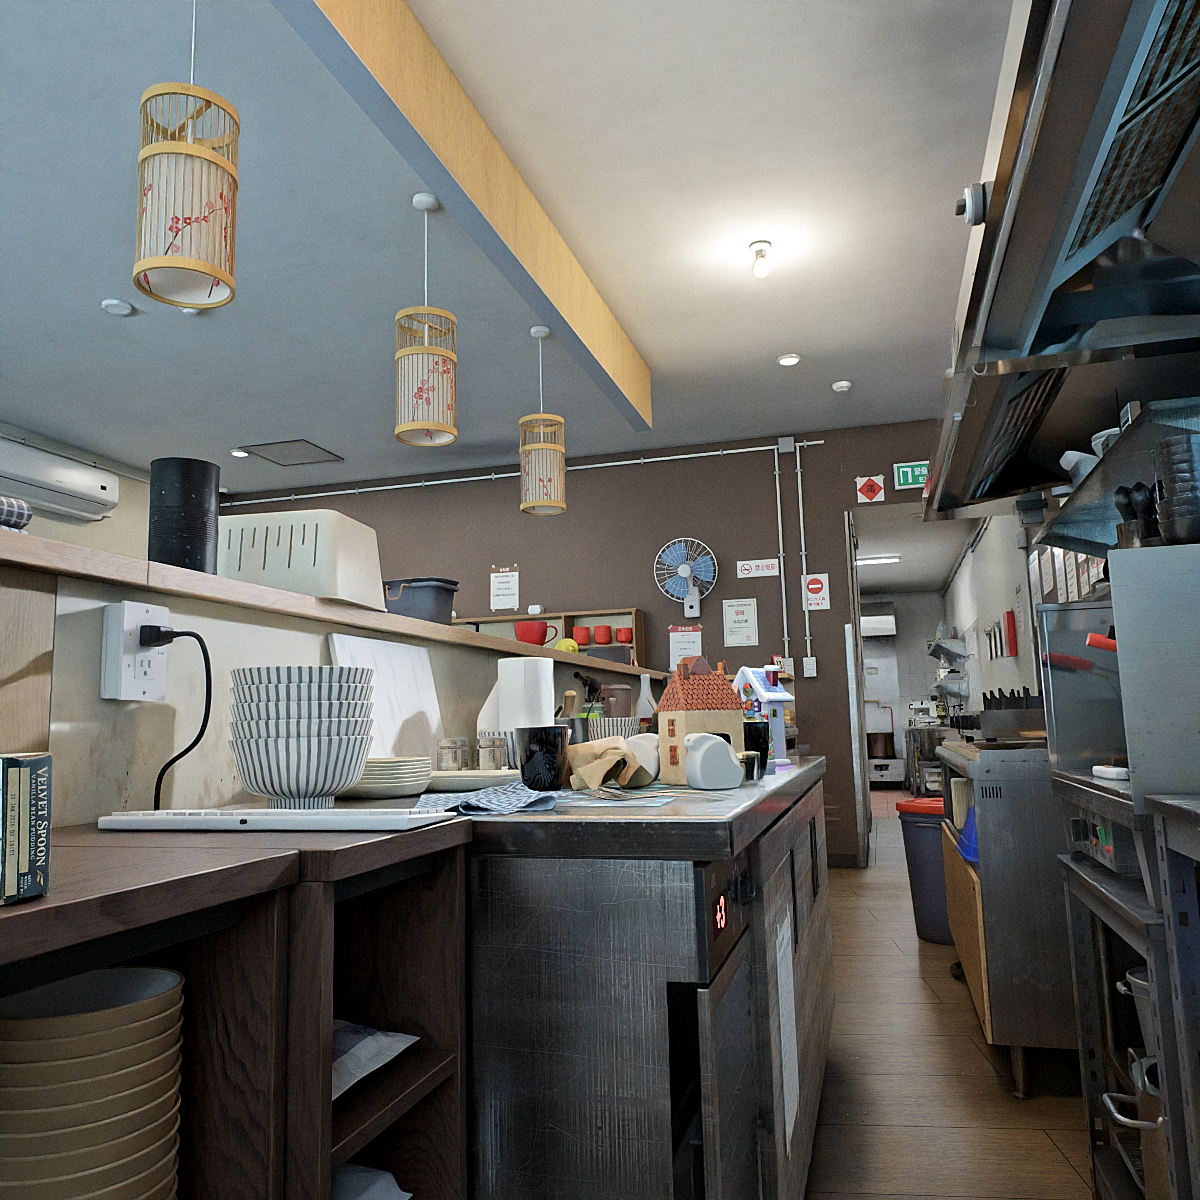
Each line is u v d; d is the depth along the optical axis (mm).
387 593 2280
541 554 6706
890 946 3813
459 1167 1026
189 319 4344
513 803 1186
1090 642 1521
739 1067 1155
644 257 3881
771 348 4860
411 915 1077
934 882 3838
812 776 2181
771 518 6280
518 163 3213
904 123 3053
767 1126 1252
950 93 2912
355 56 2215
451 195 2800
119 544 6501
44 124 2945
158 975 795
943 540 9260
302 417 5726
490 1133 1048
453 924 1062
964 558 9621
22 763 583
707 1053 995
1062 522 3368
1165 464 2113
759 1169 1255
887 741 12360
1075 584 4439
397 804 1296
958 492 3459
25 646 1070
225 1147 783
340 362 4894
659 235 3710
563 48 2675
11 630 1054
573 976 1044
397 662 1852
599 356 4131
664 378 5240
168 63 2693
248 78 2763
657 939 1024
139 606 1191
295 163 3180
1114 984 2130
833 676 6045
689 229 3671
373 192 3363
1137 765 1160
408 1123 1048
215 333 4502
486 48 2667
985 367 2019
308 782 1229
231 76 2753
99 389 5181
